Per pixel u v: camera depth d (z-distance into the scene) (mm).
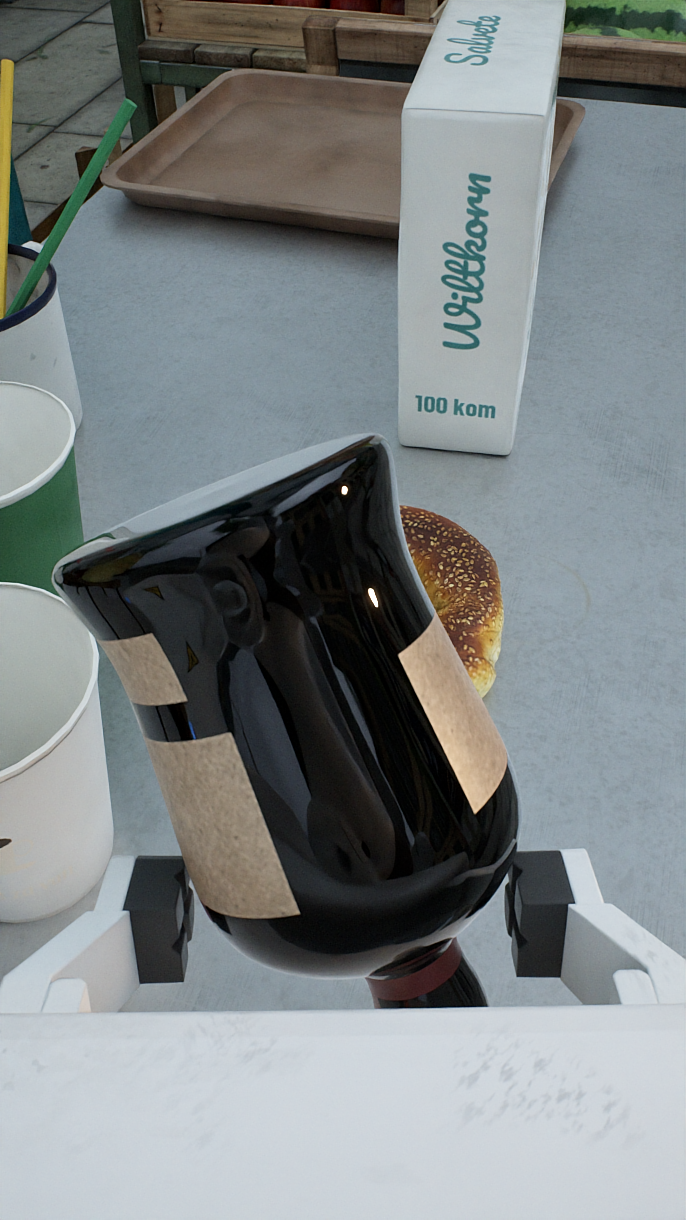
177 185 739
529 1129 133
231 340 593
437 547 425
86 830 324
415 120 403
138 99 1439
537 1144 131
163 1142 132
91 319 614
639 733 390
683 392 547
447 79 417
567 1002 319
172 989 324
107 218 709
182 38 1388
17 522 364
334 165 757
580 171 745
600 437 520
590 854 355
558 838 359
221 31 1364
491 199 419
